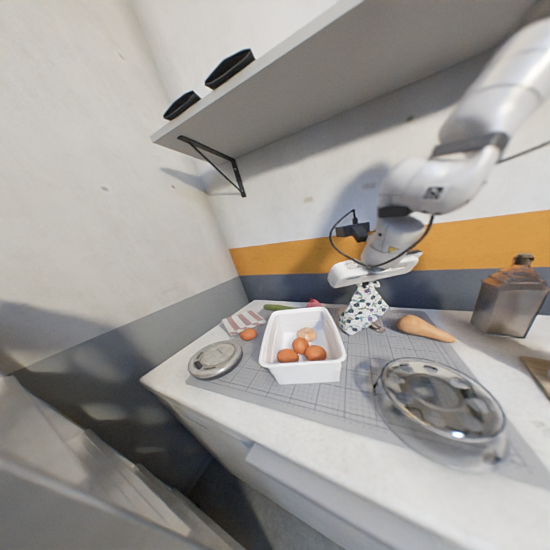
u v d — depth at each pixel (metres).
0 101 0.354
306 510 0.441
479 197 0.464
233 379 0.404
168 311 0.642
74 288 0.440
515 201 0.443
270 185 0.664
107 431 0.492
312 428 0.283
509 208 0.453
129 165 0.543
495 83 0.155
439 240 0.544
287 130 0.531
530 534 0.167
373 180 0.534
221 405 0.347
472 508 0.187
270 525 0.604
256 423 0.304
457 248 0.536
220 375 0.408
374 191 0.547
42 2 0.401
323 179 0.586
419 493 0.202
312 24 0.274
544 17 0.137
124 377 0.526
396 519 0.196
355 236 0.396
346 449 0.251
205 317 0.784
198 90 0.601
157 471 0.604
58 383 0.416
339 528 0.388
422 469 0.220
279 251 0.796
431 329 0.424
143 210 0.575
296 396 0.340
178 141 0.505
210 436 0.458
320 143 0.541
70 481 0.151
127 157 0.538
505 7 0.281
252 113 0.436
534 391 0.289
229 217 0.811
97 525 0.146
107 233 0.496
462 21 0.292
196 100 0.396
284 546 0.560
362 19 0.268
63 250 0.425
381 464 0.230
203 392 0.383
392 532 0.188
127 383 0.533
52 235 0.410
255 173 0.664
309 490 0.227
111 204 0.504
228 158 0.648
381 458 0.236
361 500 0.213
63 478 0.153
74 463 0.165
